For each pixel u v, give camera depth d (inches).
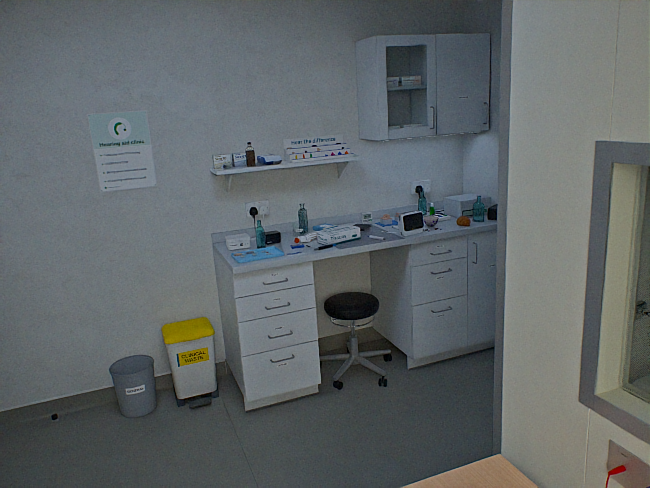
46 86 111.68
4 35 107.15
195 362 125.25
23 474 106.08
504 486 52.86
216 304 135.42
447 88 132.47
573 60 44.41
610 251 45.11
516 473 54.54
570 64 44.75
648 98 38.80
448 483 53.76
